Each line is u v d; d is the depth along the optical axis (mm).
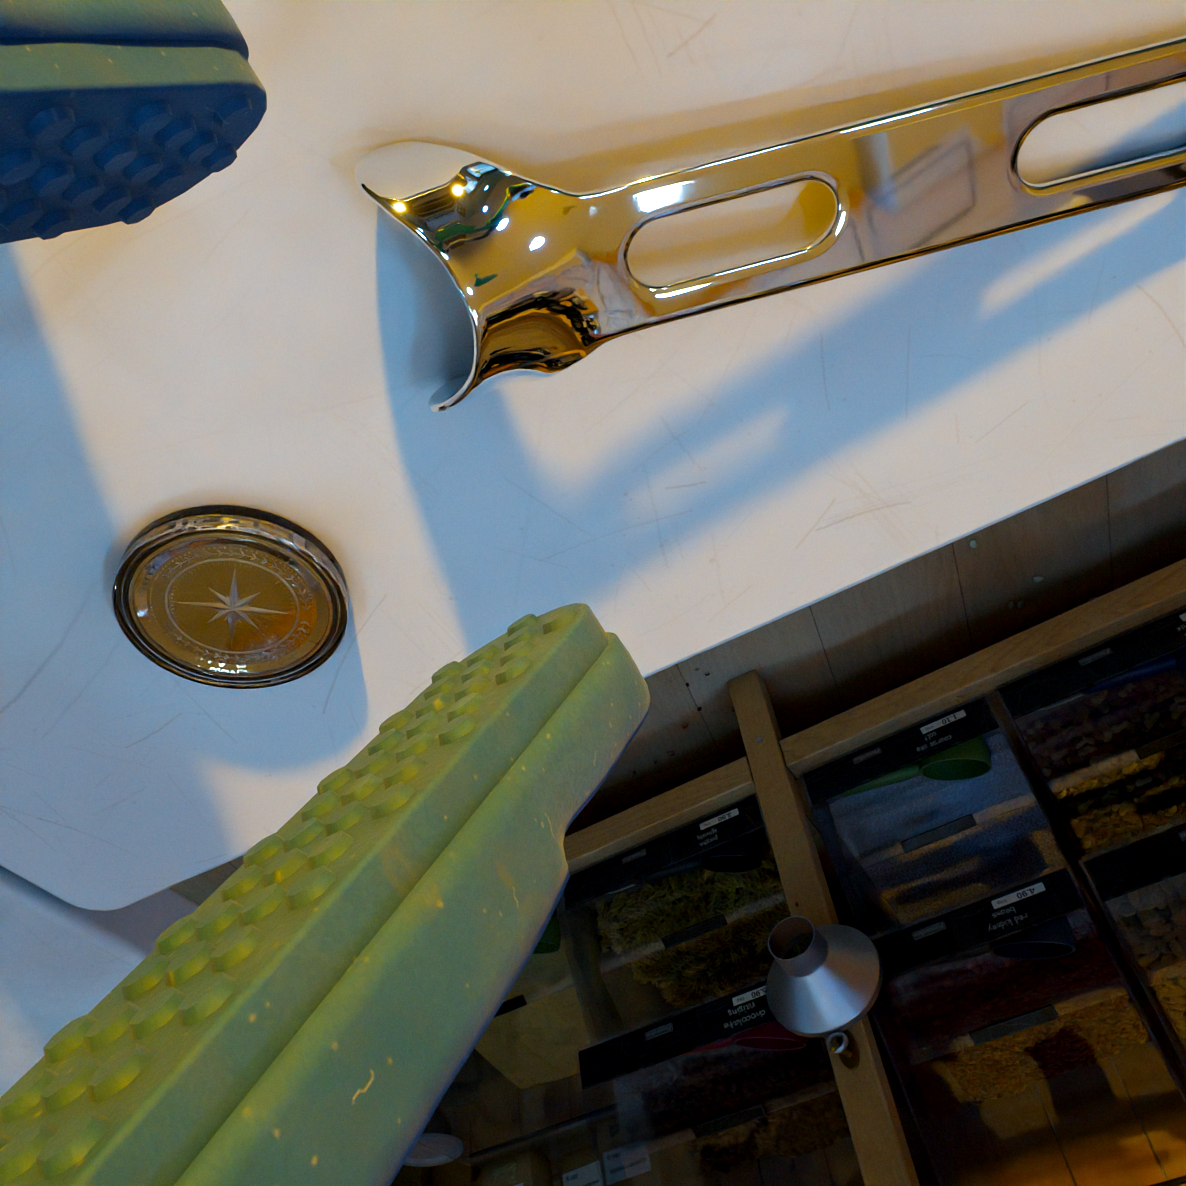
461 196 164
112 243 176
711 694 1523
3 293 180
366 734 263
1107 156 182
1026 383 211
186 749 260
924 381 209
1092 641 1265
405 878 61
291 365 194
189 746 260
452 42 160
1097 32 168
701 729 1573
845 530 233
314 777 272
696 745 1597
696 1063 1317
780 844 1306
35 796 267
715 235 184
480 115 168
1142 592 1247
